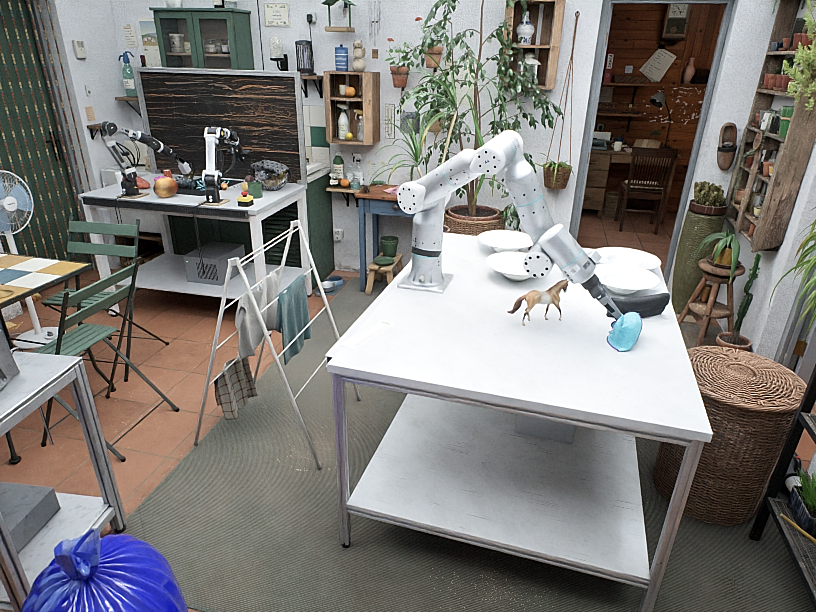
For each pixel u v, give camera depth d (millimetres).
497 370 1673
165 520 2125
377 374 1647
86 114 4055
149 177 3869
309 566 1950
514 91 3427
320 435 2618
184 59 3942
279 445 2545
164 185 3296
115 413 2747
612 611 1817
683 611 1822
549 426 2249
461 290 2237
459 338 1857
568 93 3657
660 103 5945
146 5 4088
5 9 3562
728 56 3363
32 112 3835
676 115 6190
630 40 5999
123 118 4414
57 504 1955
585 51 3533
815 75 2487
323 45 3904
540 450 2212
